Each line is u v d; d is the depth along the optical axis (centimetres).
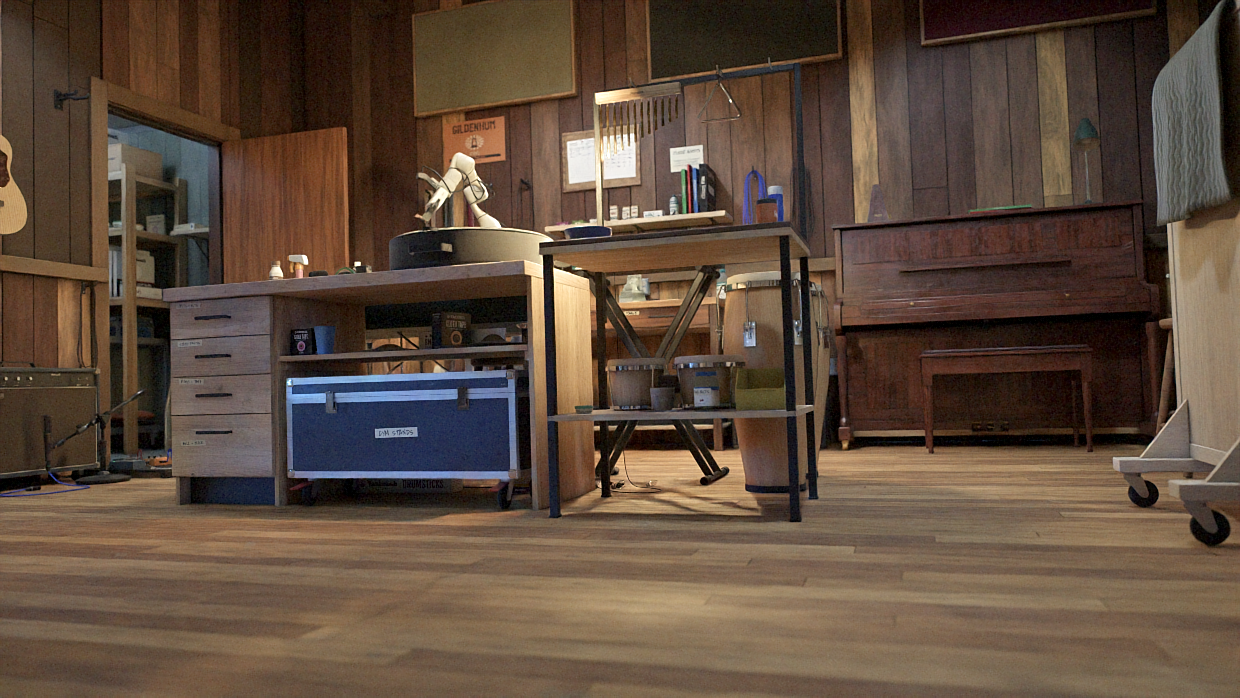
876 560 186.2
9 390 395.1
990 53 509.9
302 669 124.7
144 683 120.7
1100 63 492.1
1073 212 457.4
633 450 516.1
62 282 462.6
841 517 244.9
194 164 687.5
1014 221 466.0
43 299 451.9
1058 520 228.8
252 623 150.8
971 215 469.0
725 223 555.4
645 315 504.6
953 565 179.0
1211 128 205.1
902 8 525.9
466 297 340.4
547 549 210.7
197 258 683.8
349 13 646.8
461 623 146.5
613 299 371.3
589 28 587.8
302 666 126.1
